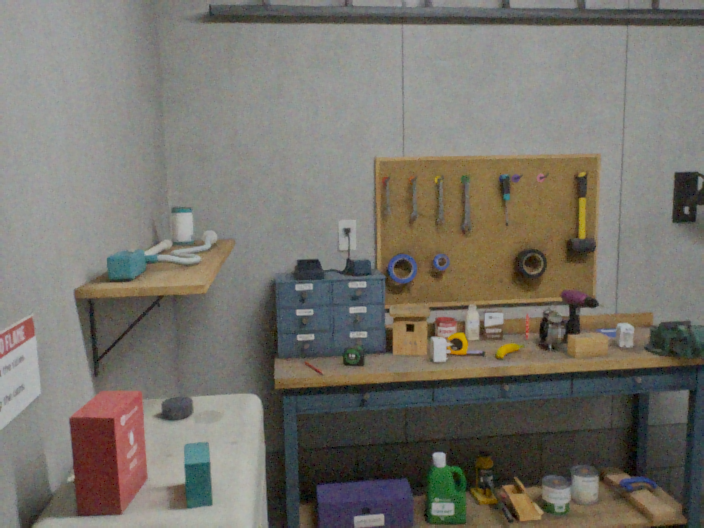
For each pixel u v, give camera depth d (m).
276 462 2.616
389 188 2.493
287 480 2.199
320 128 2.452
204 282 1.340
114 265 1.354
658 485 2.842
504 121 2.533
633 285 2.698
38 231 1.112
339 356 2.362
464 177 2.488
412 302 2.569
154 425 1.353
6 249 0.980
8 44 1.016
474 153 2.537
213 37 2.360
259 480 1.252
